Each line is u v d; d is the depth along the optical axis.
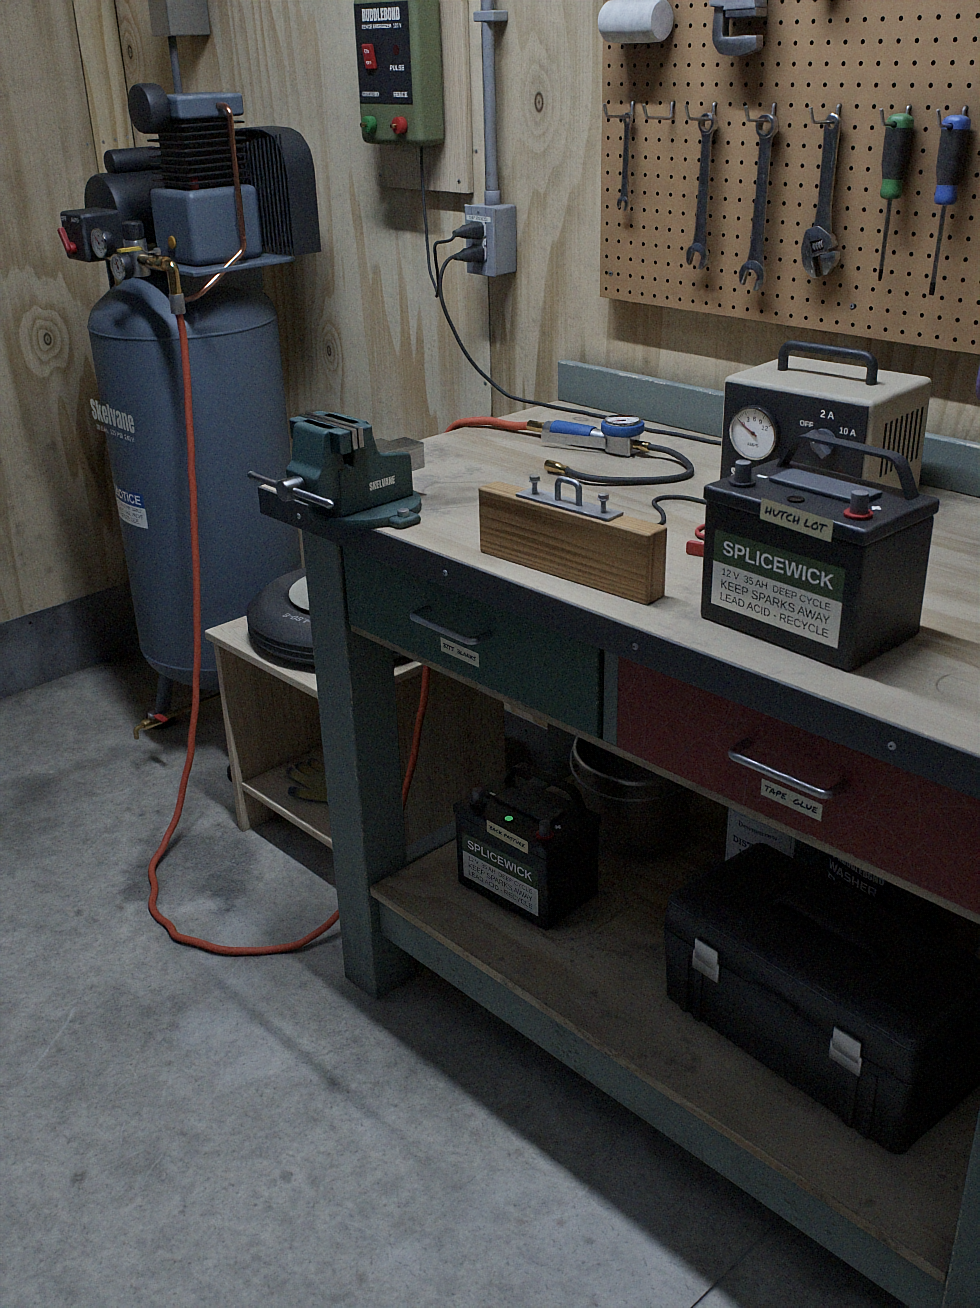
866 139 1.658
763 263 1.802
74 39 2.851
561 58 2.019
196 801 2.750
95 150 2.961
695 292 1.934
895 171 1.608
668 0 1.806
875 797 1.250
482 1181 1.815
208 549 2.617
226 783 2.813
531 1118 1.918
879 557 1.221
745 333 1.933
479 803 1.985
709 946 1.674
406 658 2.313
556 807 1.965
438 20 2.145
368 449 1.658
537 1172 1.826
